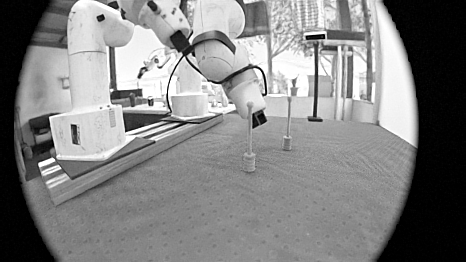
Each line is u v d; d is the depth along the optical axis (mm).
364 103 910
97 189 213
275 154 325
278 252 119
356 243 104
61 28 2266
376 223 115
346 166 243
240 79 298
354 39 838
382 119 461
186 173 268
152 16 189
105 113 247
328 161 271
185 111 536
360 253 92
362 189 175
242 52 316
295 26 1255
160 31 196
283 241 130
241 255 122
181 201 198
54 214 142
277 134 457
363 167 229
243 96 300
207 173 267
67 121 214
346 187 189
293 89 1401
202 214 175
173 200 200
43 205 150
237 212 176
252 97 302
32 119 2179
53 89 2881
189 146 396
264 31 1419
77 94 227
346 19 1020
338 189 189
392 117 387
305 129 492
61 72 3016
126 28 306
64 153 225
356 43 809
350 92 1150
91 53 227
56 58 2825
